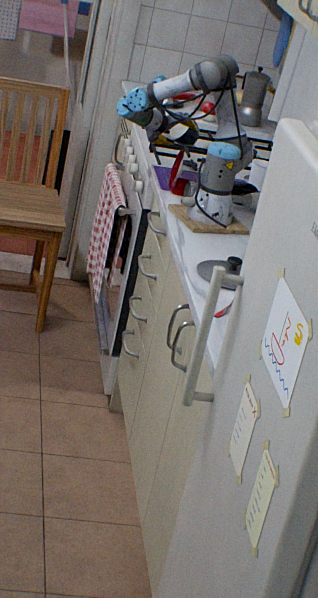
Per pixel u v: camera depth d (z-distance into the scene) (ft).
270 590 5.574
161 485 9.107
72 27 19.431
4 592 9.314
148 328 10.691
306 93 12.394
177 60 14.353
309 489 5.324
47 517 10.392
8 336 13.562
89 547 10.102
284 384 5.689
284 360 5.745
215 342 7.696
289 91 13.057
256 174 11.085
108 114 14.541
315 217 5.580
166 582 7.723
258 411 6.077
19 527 10.159
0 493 10.576
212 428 7.047
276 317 5.990
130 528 10.494
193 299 8.306
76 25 20.716
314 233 5.560
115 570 9.879
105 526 10.442
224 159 9.597
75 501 10.708
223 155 9.585
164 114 10.613
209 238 9.589
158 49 14.263
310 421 5.231
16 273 15.333
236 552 6.140
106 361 12.590
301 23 9.743
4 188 13.926
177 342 8.691
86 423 12.071
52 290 15.064
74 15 19.345
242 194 10.701
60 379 12.847
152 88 9.761
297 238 5.828
